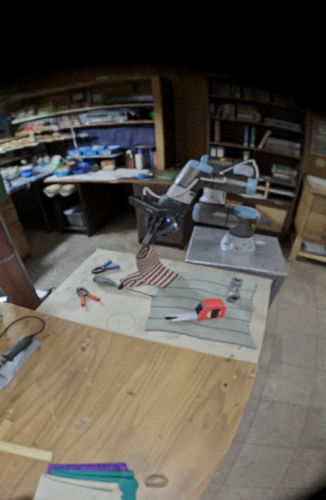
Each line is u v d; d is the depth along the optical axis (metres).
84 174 2.045
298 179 1.727
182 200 0.615
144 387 0.561
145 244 0.730
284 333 1.542
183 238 2.151
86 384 0.572
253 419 1.136
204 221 0.922
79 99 1.713
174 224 0.650
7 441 0.452
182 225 2.023
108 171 2.078
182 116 1.782
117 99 1.512
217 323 0.711
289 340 1.497
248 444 1.026
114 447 0.451
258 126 1.597
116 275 0.885
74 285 0.858
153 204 0.599
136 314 0.752
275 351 1.448
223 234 1.077
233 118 1.456
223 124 1.715
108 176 1.933
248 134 1.602
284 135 1.570
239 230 0.888
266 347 1.477
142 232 2.225
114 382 0.574
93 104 1.598
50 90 1.464
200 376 0.573
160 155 1.942
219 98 1.395
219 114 1.480
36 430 0.480
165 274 0.843
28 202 3.086
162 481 0.375
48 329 0.699
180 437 0.462
